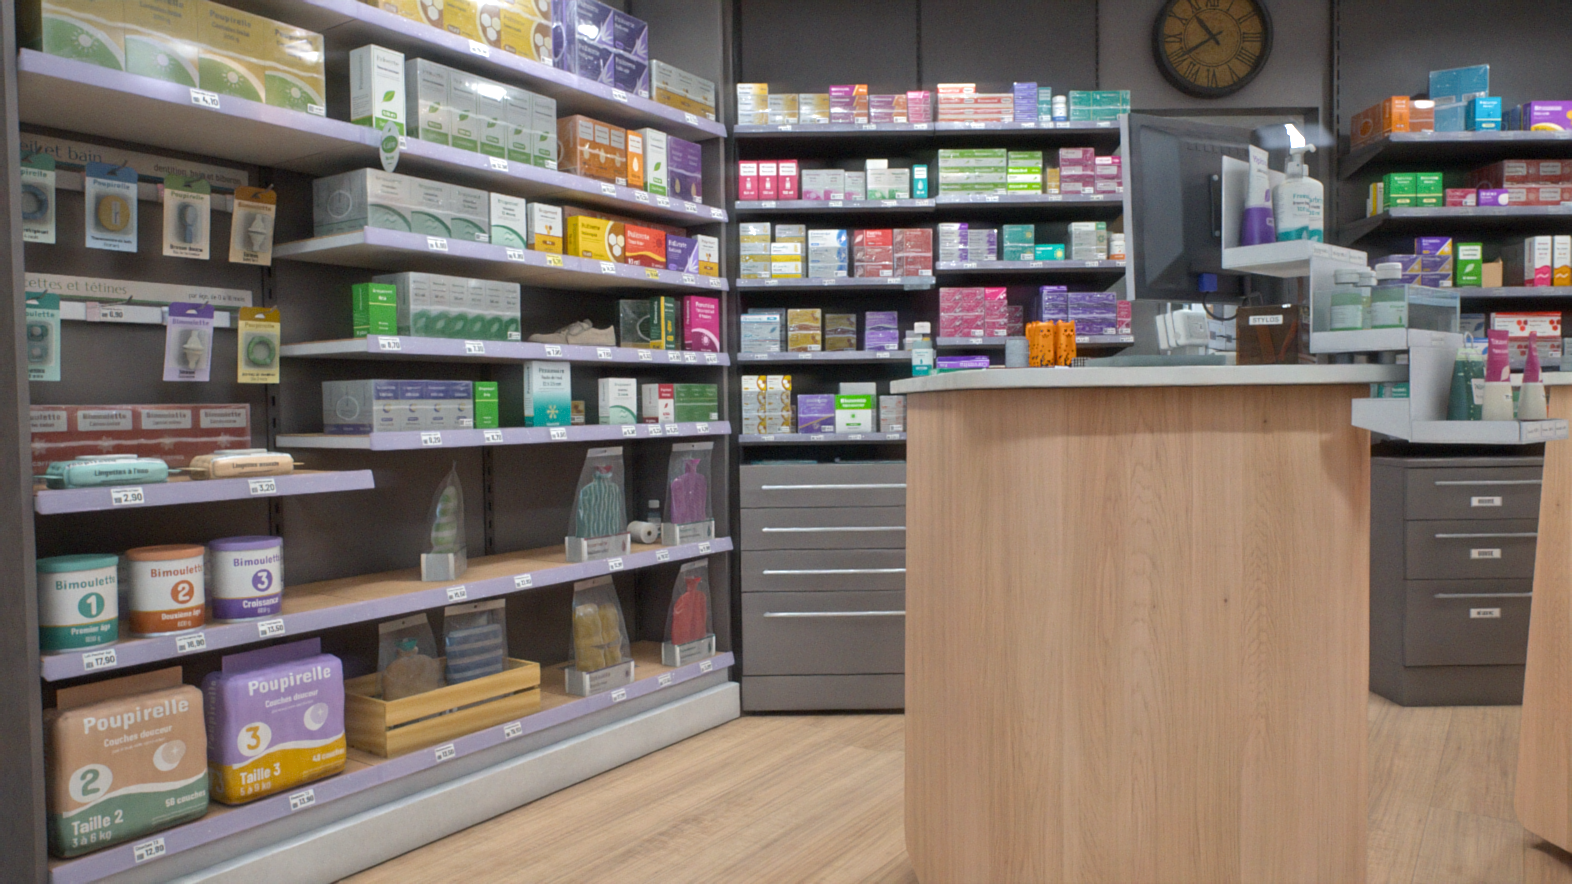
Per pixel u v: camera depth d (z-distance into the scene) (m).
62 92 1.891
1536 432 1.395
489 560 2.923
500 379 3.061
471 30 2.518
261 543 2.113
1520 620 3.344
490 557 2.982
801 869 2.244
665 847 2.365
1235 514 1.609
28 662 1.788
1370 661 3.547
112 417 2.148
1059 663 1.604
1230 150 1.942
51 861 1.854
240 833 2.087
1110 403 1.594
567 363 2.779
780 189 3.343
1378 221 3.456
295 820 2.180
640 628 3.549
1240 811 1.626
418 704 2.436
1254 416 1.605
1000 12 3.671
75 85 1.851
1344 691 1.632
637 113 3.023
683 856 2.317
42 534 2.121
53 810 1.846
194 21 1.997
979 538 1.637
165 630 1.974
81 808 1.858
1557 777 2.225
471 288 2.526
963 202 3.330
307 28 2.318
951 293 3.357
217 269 2.398
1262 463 1.608
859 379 3.714
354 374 2.681
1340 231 3.687
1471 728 3.137
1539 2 3.682
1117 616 1.606
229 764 2.082
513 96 2.623
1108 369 1.481
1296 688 1.624
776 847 2.358
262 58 2.106
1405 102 3.388
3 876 1.881
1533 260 3.417
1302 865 1.634
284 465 2.151
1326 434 1.612
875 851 2.330
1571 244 3.468
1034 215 3.567
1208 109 3.735
